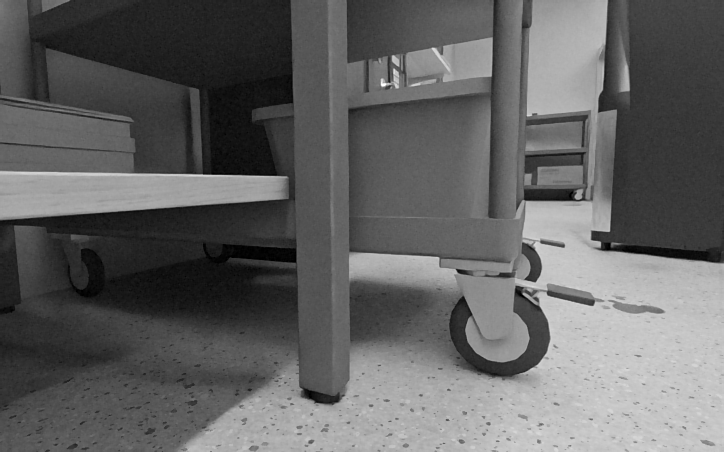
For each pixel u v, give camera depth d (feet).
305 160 1.250
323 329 1.280
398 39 2.669
